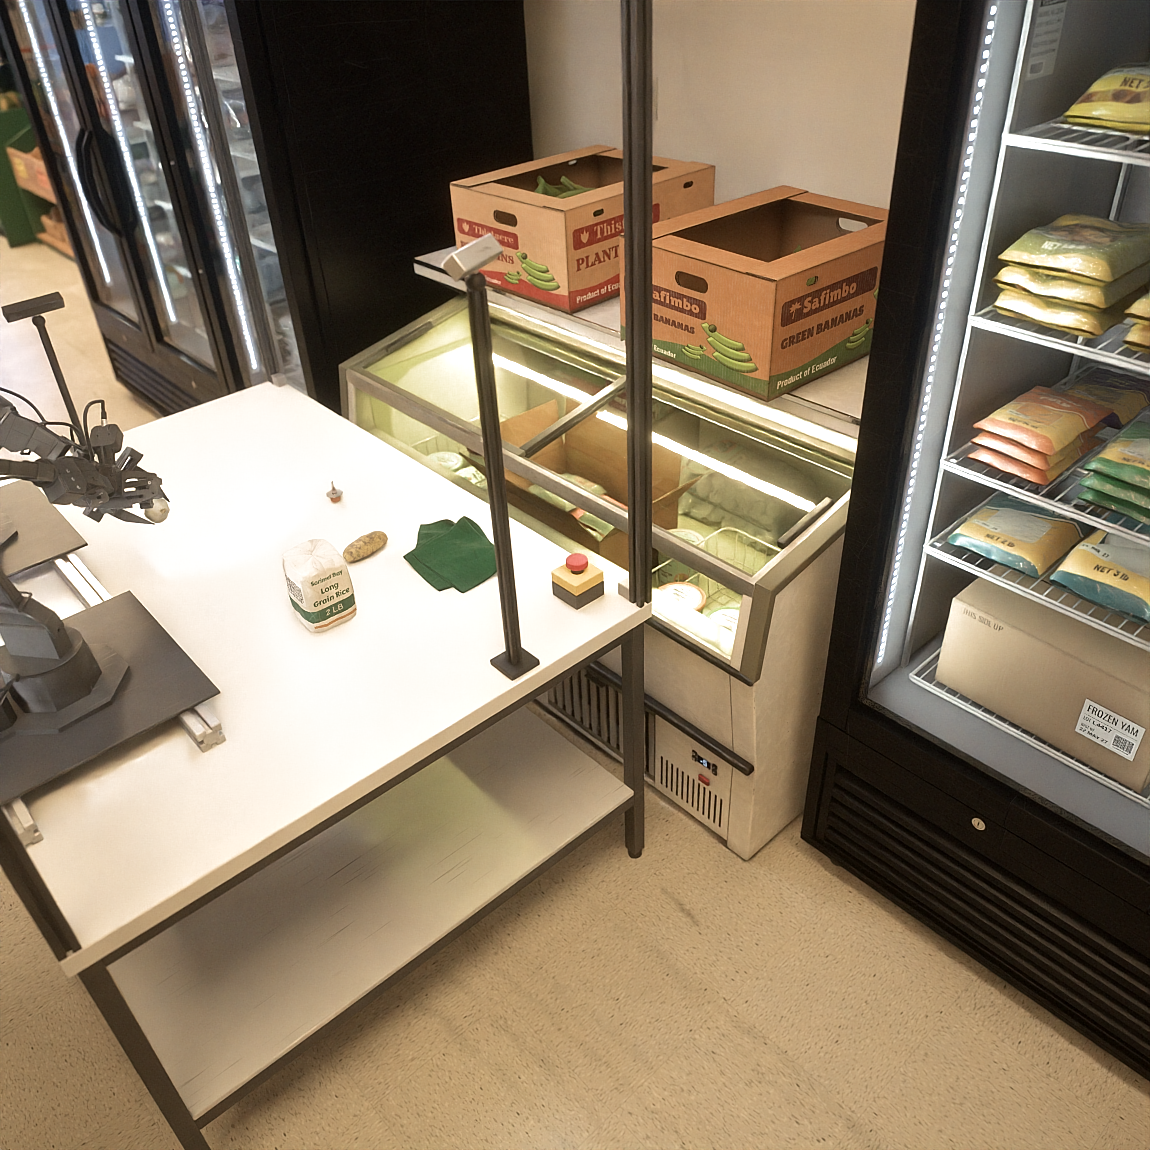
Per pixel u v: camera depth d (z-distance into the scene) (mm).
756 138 2577
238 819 1382
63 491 1487
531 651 1659
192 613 1786
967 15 1167
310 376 2712
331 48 2357
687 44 2611
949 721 1800
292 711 1561
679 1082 1748
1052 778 1677
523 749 2128
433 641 1692
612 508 1938
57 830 1377
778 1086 1734
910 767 1758
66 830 1377
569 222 2078
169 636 1658
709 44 2560
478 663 1639
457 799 2019
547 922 2032
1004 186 1433
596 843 2194
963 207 1353
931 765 1717
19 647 1490
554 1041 1821
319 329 2665
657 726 2160
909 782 1782
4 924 2075
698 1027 1831
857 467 1562
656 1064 1777
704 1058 1782
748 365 1783
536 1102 1729
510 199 2166
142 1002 1670
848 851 2012
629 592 1747
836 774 1942
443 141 2671
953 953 1932
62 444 1724
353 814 1997
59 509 2115
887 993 1870
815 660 1933
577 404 2554
